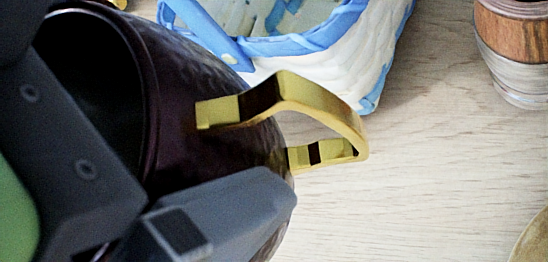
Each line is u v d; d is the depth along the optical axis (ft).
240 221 0.414
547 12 1.045
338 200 1.389
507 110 1.345
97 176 0.324
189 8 1.115
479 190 1.274
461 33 1.501
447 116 1.396
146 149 0.490
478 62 1.439
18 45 0.329
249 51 1.227
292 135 1.528
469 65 1.444
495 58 1.220
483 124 1.350
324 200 1.402
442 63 1.476
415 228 1.286
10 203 0.269
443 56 1.485
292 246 1.371
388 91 1.492
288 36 1.158
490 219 1.231
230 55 1.236
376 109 1.478
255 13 1.605
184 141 0.520
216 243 0.384
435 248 1.246
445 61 1.476
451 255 1.225
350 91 1.348
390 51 1.373
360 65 1.272
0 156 0.289
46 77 0.359
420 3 1.600
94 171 0.324
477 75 1.422
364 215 1.346
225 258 0.430
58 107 0.346
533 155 1.265
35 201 0.295
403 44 1.549
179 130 0.519
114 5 2.019
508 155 1.289
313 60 1.200
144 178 0.487
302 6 1.705
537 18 1.053
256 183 0.462
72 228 0.294
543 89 1.227
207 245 0.369
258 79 1.402
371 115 1.474
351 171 1.415
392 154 1.399
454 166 1.325
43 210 0.292
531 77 1.194
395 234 1.296
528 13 1.059
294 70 1.276
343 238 1.336
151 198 0.502
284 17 1.670
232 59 1.240
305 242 1.364
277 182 0.482
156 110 0.499
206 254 0.367
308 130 1.519
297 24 1.682
